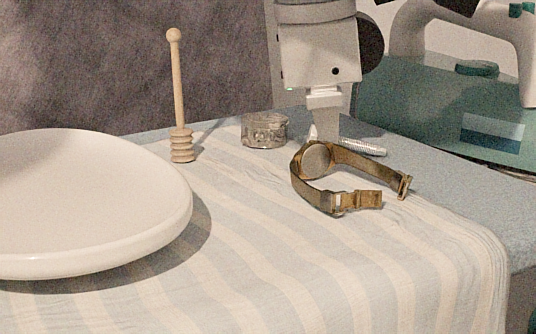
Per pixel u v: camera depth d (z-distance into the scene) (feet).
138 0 3.411
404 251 1.752
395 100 2.663
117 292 1.610
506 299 1.798
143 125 3.488
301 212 1.986
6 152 2.288
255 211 1.995
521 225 1.905
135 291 1.614
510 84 2.410
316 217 1.956
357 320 1.570
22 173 2.133
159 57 3.488
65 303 1.566
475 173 2.241
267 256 1.759
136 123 3.473
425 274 1.667
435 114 2.547
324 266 1.643
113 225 1.754
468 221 1.885
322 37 2.161
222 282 1.647
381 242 1.814
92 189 1.989
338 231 1.878
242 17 3.654
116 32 3.376
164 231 1.619
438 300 1.683
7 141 2.330
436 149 2.438
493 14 2.399
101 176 2.084
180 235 1.866
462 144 2.487
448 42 5.108
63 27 3.263
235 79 3.673
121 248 1.544
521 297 5.170
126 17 3.405
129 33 3.405
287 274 1.635
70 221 1.784
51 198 1.935
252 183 2.174
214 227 1.907
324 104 2.201
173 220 1.650
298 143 2.477
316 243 1.816
